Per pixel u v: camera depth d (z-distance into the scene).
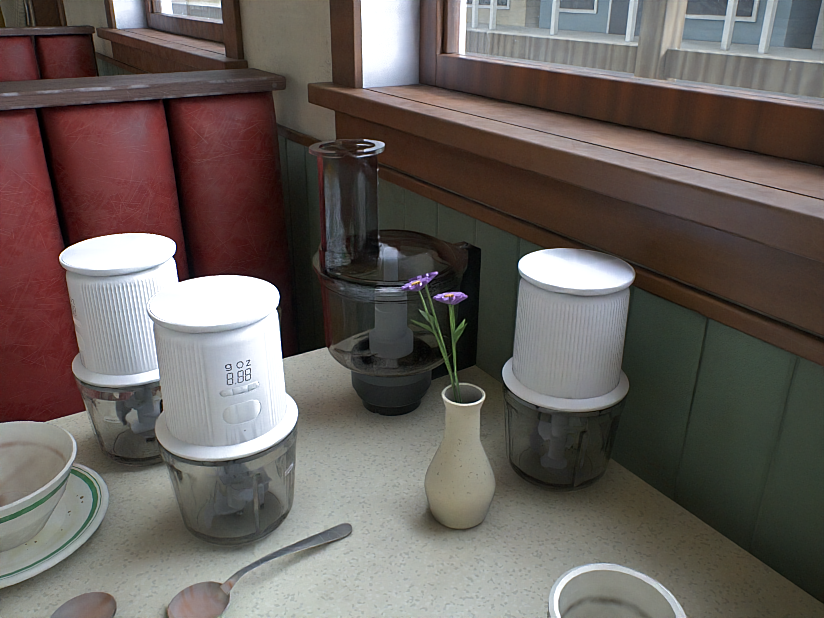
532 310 0.642
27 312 1.156
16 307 1.145
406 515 0.674
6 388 1.170
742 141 0.715
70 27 2.596
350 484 0.715
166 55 1.844
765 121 0.691
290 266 1.552
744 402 0.655
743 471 0.672
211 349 0.549
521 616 0.567
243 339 0.557
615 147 0.729
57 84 1.156
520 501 0.693
